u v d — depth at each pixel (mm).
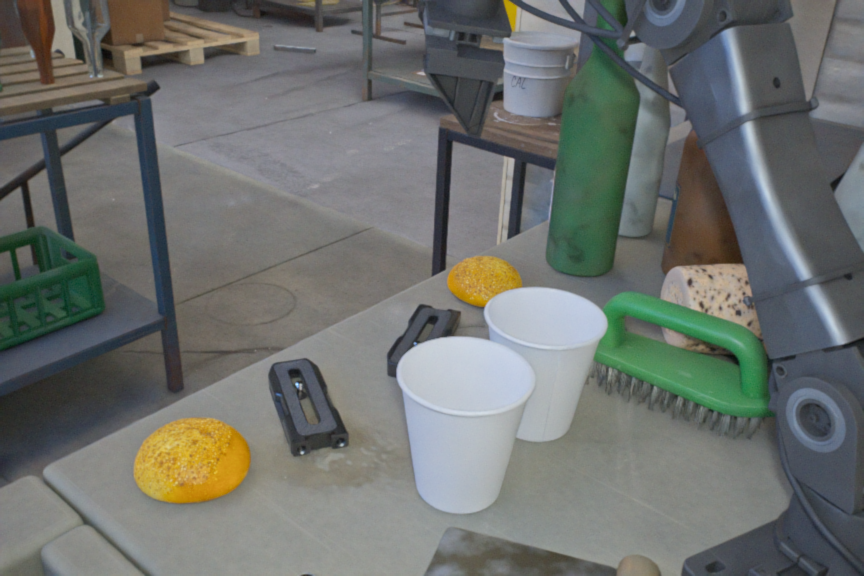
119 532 519
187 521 529
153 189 1805
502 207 2628
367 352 721
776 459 614
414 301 809
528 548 515
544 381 582
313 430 597
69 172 3400
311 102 4546
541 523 542
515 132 2030
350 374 689
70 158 3553
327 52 5738
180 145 3778
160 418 624
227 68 5174
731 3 471
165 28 5611
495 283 791
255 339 2295
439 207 2236
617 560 516
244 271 2666
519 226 2580
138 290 2519
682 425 646
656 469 597
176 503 543
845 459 449
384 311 788
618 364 663
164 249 1880
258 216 3077
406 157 3773
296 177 3471
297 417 610
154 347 2234
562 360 571
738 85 474
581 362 581
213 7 6960
